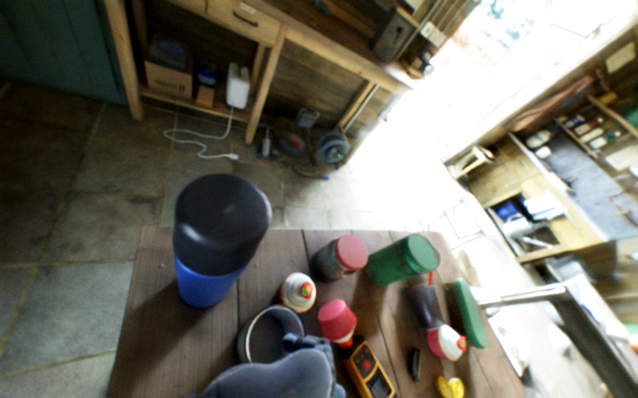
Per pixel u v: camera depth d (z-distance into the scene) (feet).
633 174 7.891
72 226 2.980
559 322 8.156
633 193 8.065
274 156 5.464
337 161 6.760
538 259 10.171
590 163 8.966
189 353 0.980
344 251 1.260
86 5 2.972
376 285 1.709
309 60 5.417
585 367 7.722
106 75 3.734
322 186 5.910
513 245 9.682
